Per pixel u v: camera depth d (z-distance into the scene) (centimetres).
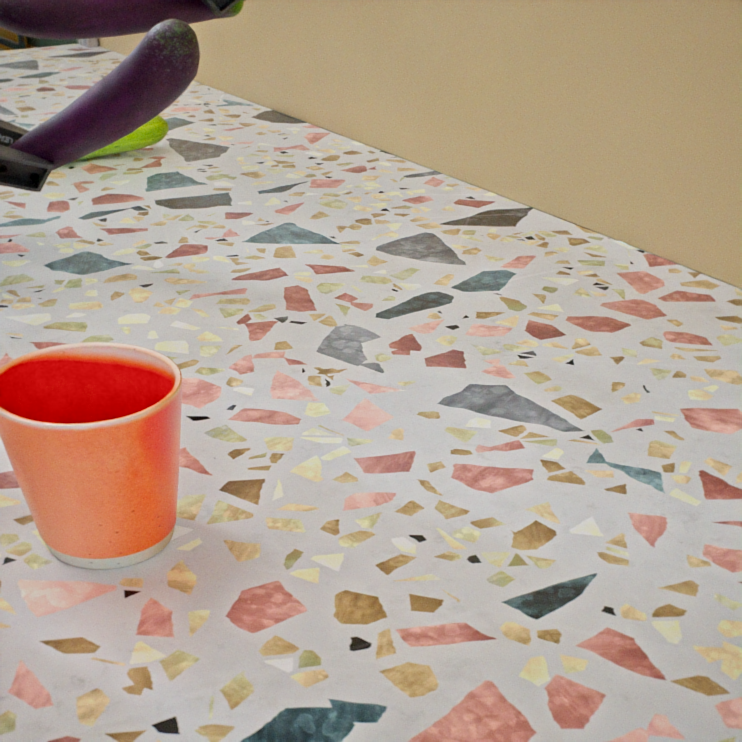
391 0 99.3
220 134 113.8
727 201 76.9
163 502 46.8
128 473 43.9
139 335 69.4
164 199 94.0
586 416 61.3
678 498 54.0
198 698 40.9
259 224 88.7
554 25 84.1
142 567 48.1
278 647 43.6
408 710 40.6
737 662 43.2
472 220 90.8
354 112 110.8
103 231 86.6
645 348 69.4
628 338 70.7
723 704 41.1
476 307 74.6
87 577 47.3
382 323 71.9
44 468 43.1
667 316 74.0
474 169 98.6
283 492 53.7
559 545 50.3
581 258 83.5
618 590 47.3
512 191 95.5
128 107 64.7
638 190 83.4
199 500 52.9
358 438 58.6
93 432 41.7
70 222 88.3
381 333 70.5
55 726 39.4
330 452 57.2
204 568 48.1
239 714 40.2
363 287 77.3
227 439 58.2
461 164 99.8
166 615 45.2
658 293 77.6
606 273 80.8
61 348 47.4
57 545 47.1
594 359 67.8
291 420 60.1
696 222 79.9
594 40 81.4
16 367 46.0
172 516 48.5
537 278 79.6
